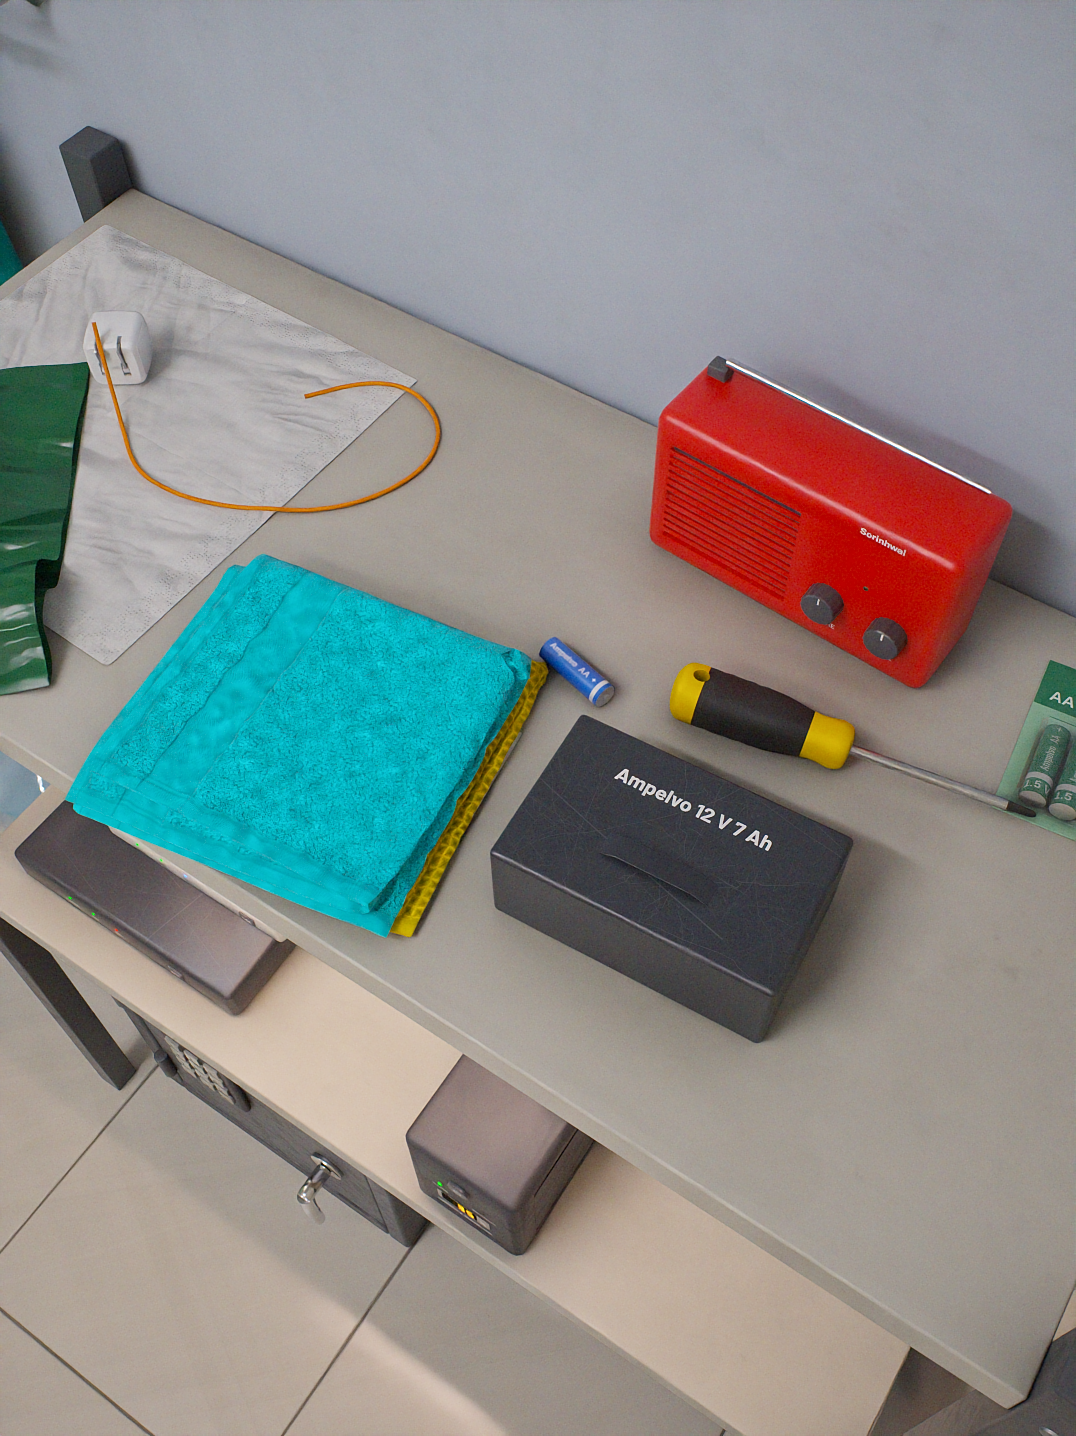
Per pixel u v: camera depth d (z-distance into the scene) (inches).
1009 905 28.18
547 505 34.35
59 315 38.38
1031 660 31.58
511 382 36.79
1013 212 26.36
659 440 30.53
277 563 31.93
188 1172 66.63
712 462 29.86
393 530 33.94
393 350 37.52
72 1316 63.07
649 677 31.42
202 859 28.29
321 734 29.37
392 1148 44.40
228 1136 67.58
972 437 30.77
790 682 31.30
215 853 28.12
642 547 33.56
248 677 30.21
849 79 26.34
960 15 24.28
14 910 49.20
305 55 34.11
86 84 39.97
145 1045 70.19
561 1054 26.52
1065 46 23.64
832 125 27.24
